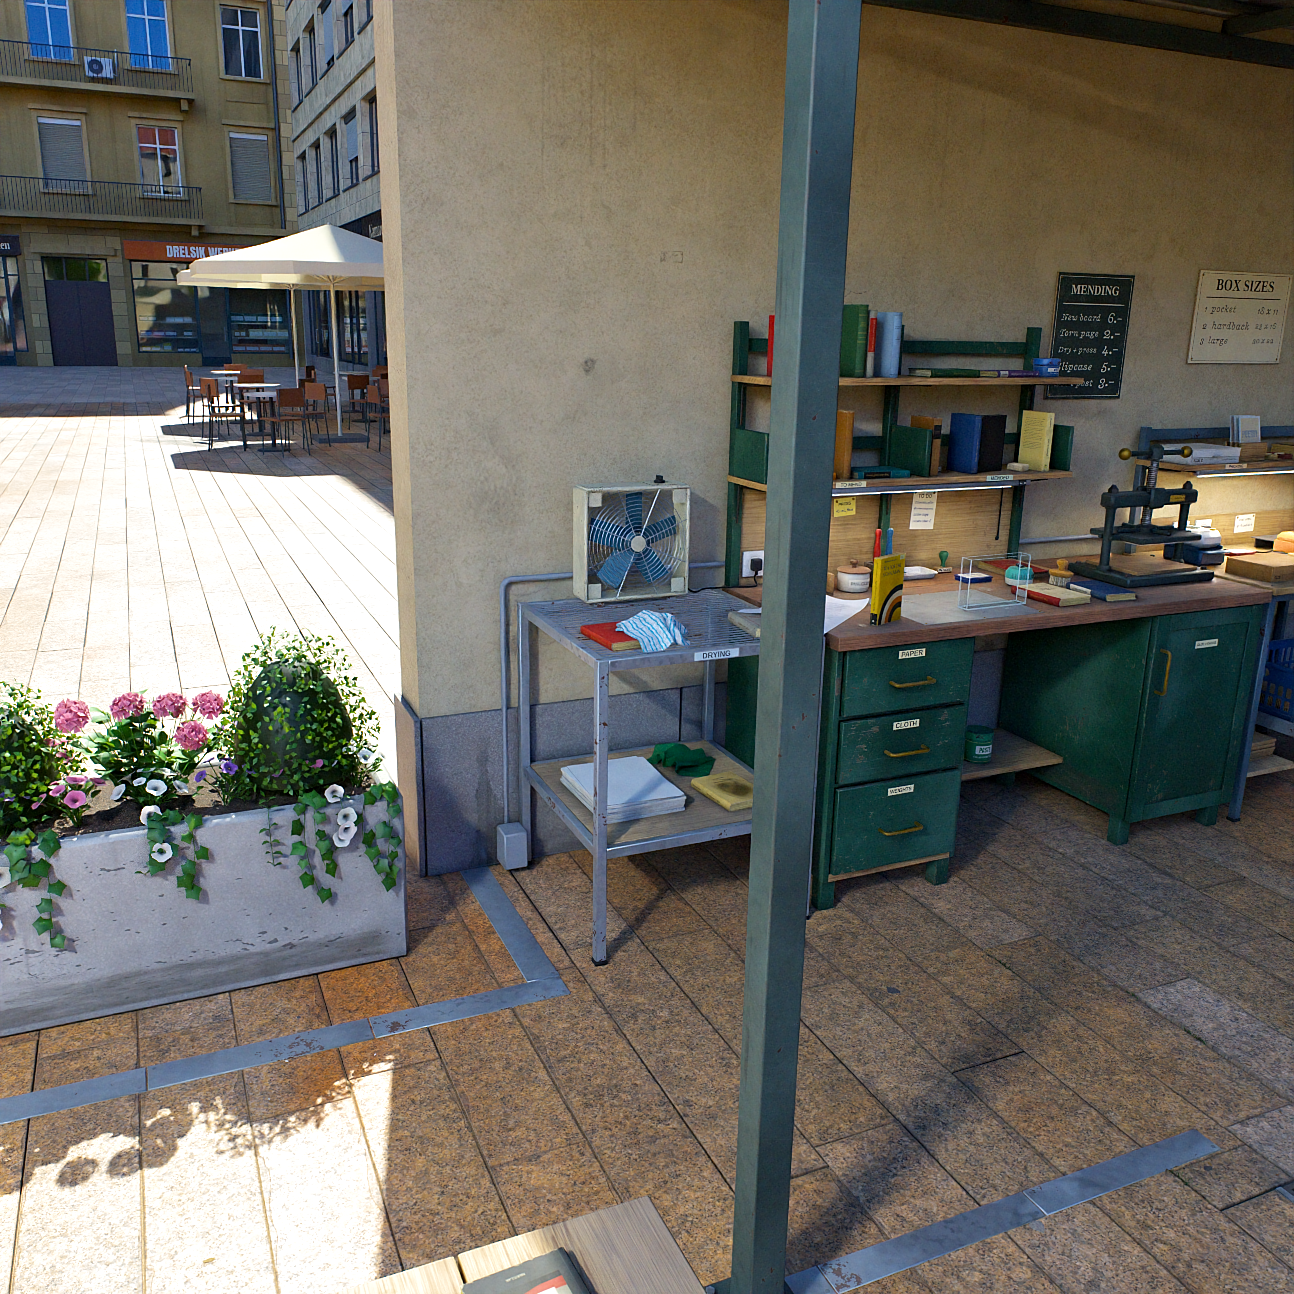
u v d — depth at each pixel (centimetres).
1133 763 375.7
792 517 158.8
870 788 331.0
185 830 277.1
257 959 292.8
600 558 354.7
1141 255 411.8
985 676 429.1
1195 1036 282.3
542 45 309.6
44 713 289.9
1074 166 390.3
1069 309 403.3
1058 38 375.0
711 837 313.0
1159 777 380.6
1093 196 396.6
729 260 347.4
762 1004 179.8
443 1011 286.2
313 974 301.2
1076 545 434.1
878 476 358.7
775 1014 180.6
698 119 332.4
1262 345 446.1
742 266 349.6
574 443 341.8
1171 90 398.9
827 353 154.6
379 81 313.9
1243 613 376.3
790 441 156.5
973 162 373.7
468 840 358.2
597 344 337.0
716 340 352.3
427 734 343.7
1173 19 391.7
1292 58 412.3
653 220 334.5
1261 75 413.6
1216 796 394.2
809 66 144.1
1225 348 438.5
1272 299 442.1
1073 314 404.6
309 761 291.4
